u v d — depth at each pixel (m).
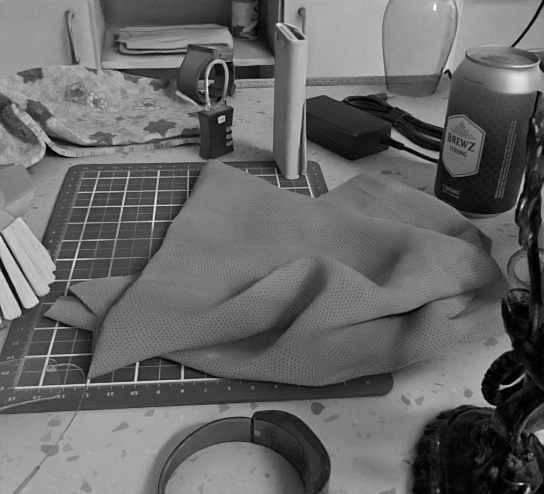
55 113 0.697
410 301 0.402
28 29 1.655
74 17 1.657
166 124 0.660
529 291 0.273
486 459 0.321
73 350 0.399
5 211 0.407
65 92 0.694
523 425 0.261
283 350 0.365
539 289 0.246
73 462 0.334
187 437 0.333
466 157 0.519
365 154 0.639
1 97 0.611
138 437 0.348
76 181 0.581
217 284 0.448
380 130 0.637
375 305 0.389
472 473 0.314
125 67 1.769
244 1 1.926
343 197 0.554
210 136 0.615
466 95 0.500
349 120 0.647
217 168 0.560
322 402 0.372
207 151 0.624
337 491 0.323
